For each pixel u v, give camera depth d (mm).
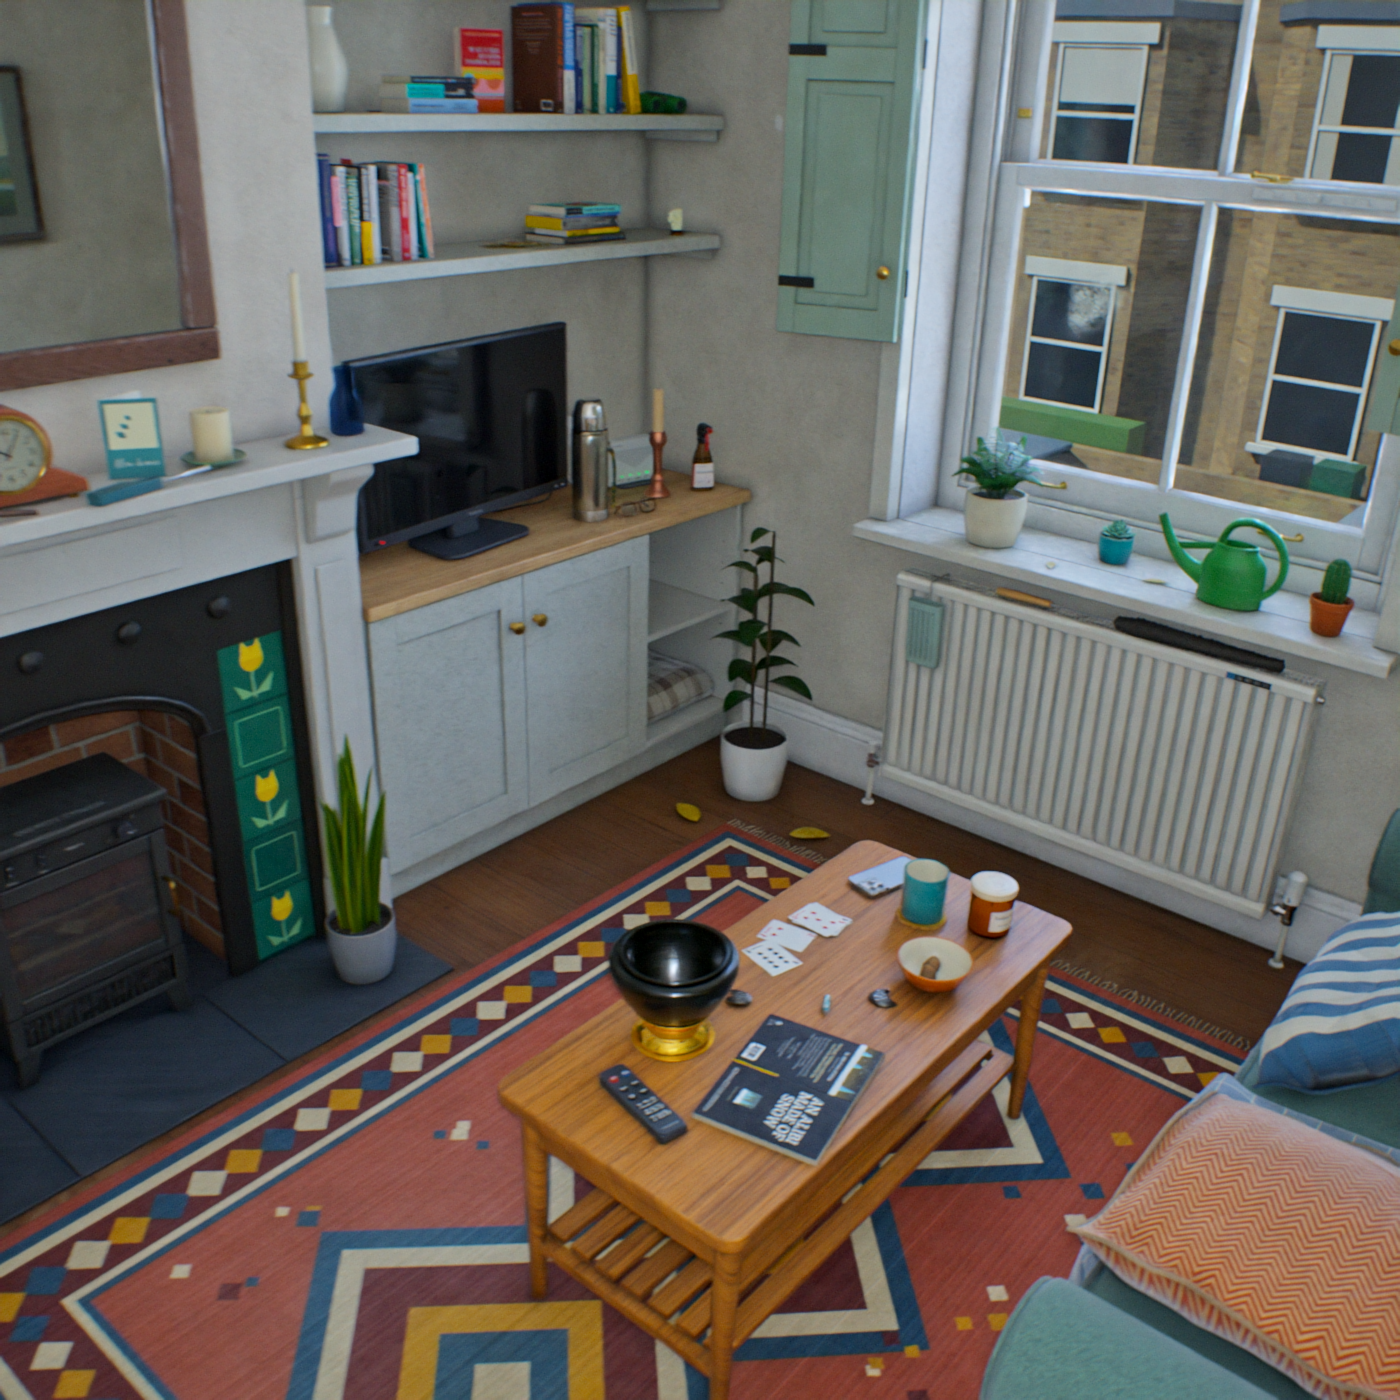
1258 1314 1494
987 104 3175
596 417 3348
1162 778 3097
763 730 3703
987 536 3256
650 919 3182
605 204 3351
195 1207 2318
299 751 2871
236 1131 2493
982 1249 2287
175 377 2422
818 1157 1856
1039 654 3211
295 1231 2278
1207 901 3210
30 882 2445
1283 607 2953
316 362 2642
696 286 3682
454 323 3314
